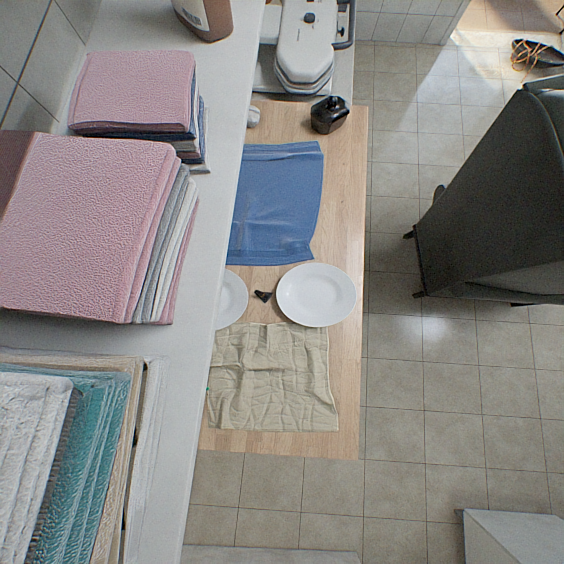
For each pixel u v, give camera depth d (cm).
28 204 26.1
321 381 79.5
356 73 214.6
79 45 47.7
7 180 26.7
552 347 166.1
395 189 190.8
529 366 163.4
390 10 201.3
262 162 96.5
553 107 67.6
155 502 32.3
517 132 76.4
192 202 36.3
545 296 114.5
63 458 18.6
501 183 84.5
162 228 29.8
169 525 31.8
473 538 130.6
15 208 25.9
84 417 19.3
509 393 159.8
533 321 169.8
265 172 95.6
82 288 24.1
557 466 151.1
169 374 35.7
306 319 81.3
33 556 16.6
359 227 91.3
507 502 146.9
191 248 39.8
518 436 154.5
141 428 29.8
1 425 13.7
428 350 165.3
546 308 171.7
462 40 223.1
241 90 46.5
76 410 19.3
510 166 80.0
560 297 114.4
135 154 27.4
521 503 146.8
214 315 37.8
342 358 81.4
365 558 140.8
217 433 76.5
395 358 164.2
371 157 196.8
